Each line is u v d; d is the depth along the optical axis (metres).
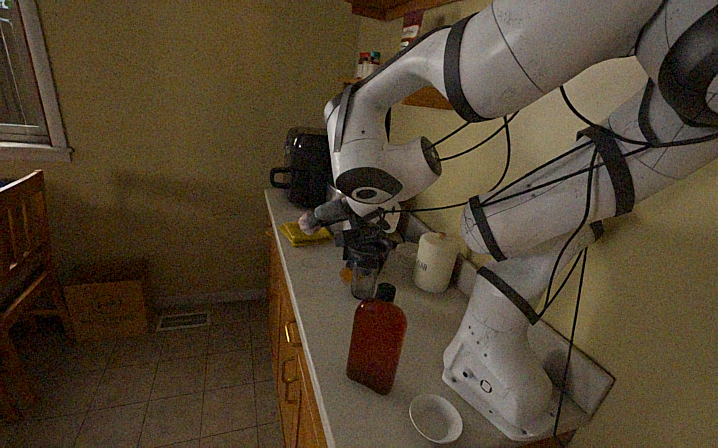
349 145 0.484
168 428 1.380
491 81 0.323
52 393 1.458
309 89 1.783
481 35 0.317
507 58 0.306
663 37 0.270
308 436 0.820
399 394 0.604
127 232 1.797
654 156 0.357
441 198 1.075
